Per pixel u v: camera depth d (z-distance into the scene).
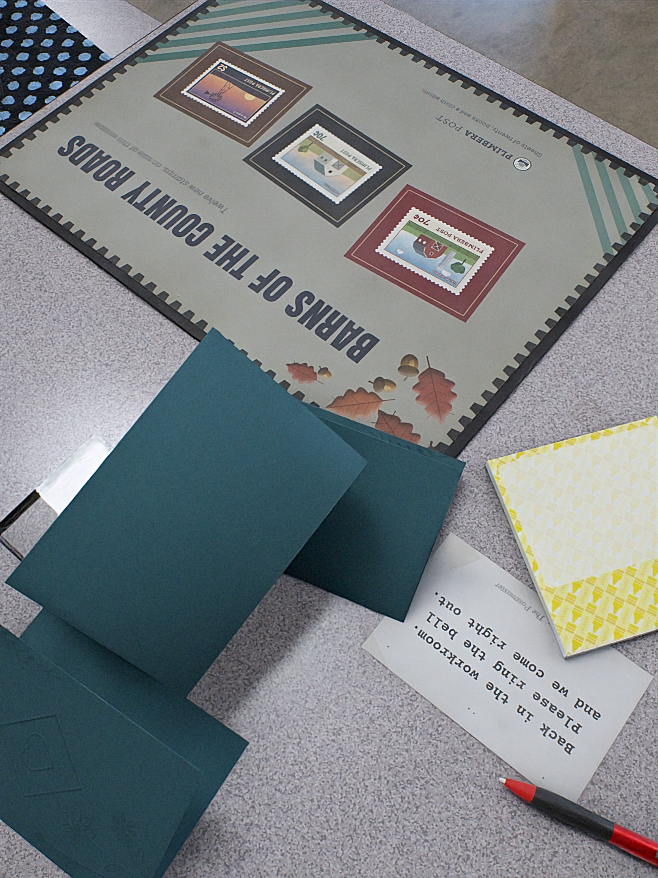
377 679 0.455
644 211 0.600
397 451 0.431
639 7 2.387
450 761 0.434
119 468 0.365
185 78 0.677
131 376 0.549
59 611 0.365
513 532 0.490
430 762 0.434
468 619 0.468
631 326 0.558
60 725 0.399
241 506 0.389
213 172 0.627
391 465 0.435
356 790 0.429
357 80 0.671
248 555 0.394
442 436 0.519
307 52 0.688
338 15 0.709
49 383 0.548
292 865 0.413
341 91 0.665
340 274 0.580
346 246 0.591
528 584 0.478
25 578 0.358
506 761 0.433
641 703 0.445
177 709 0.449
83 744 0.395
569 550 0.479
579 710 0.444
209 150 0.638
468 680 0.453
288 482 0.396
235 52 0.690
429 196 0.611
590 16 2.372
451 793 0.427
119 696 0.453
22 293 0.583
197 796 0.429
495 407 0.528
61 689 0.396
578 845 0.414
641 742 0.436
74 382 0.548
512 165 0.624
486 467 0.511
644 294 0.570
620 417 0.526
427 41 0.696
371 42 0.692
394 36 0.700
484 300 0.567
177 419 0.371
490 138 0.637
